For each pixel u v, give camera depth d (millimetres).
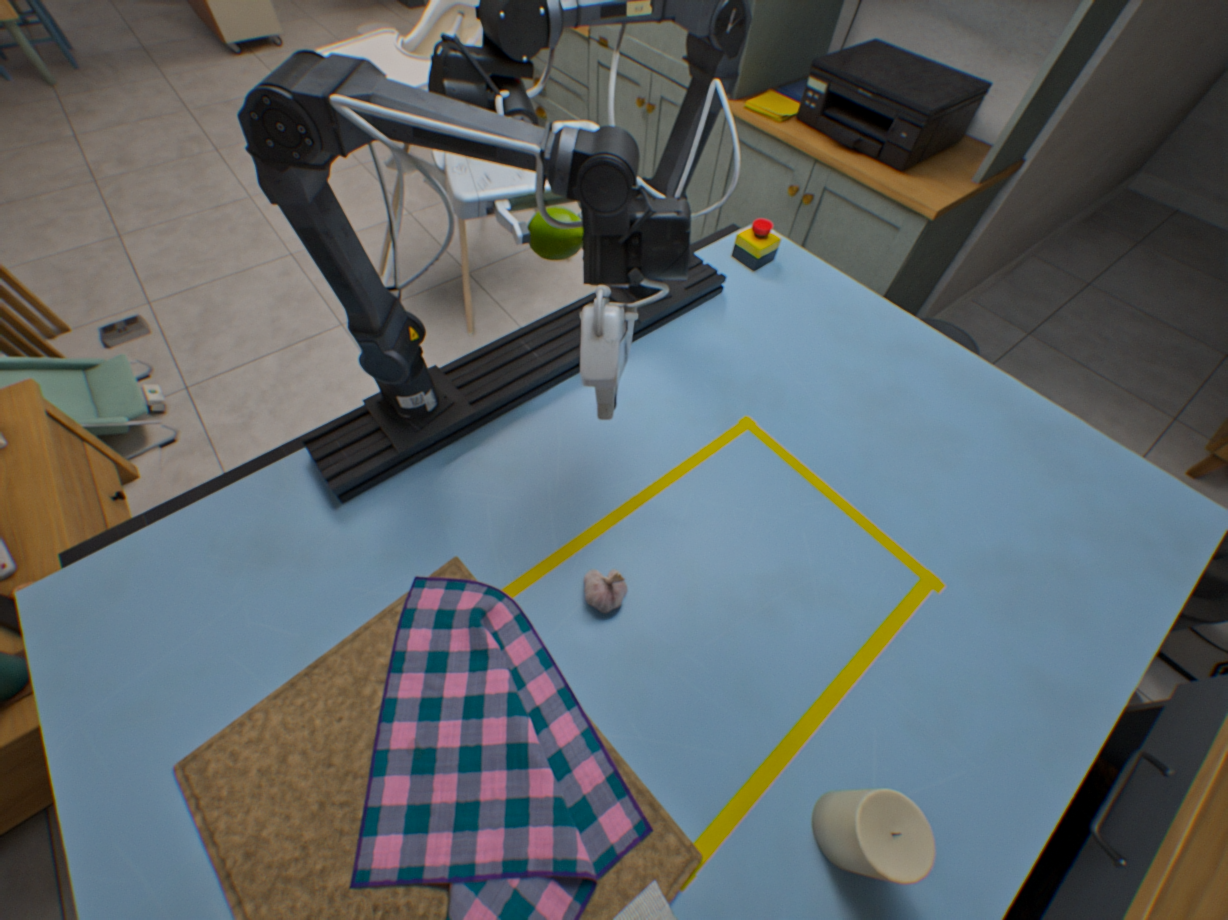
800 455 818
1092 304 2408
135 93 3260
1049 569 723
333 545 705
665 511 753
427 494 755
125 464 1667
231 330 2112
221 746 565
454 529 725
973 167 1541
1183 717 775
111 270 2296
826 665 639
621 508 753
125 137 2950
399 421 769
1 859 1155
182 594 660
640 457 805
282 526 718
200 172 2772
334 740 572
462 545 712
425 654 624
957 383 919
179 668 611
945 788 570
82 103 3161
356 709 590
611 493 767
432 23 1790
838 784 569
